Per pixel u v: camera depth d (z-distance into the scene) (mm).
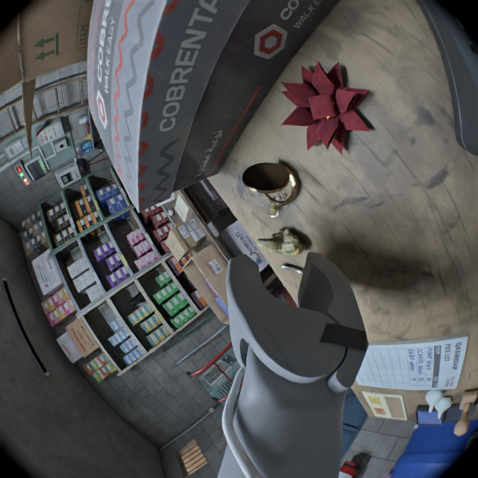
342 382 60
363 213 149
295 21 69
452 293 92
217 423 1814
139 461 951
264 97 157
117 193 2427
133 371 1987
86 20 77
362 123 103
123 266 2155
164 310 2530
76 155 1802
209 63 83
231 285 125
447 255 92
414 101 67
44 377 847
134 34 53
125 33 57
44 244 1706
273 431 53
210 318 2788
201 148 182
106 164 2430
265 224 256
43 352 1099
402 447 343
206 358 2520
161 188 193
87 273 1888
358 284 186
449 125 53
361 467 419
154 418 1788
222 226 1953
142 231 2397
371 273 167
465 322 78
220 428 1691
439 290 105
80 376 1519
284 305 105
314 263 145
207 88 109
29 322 1140
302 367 71
